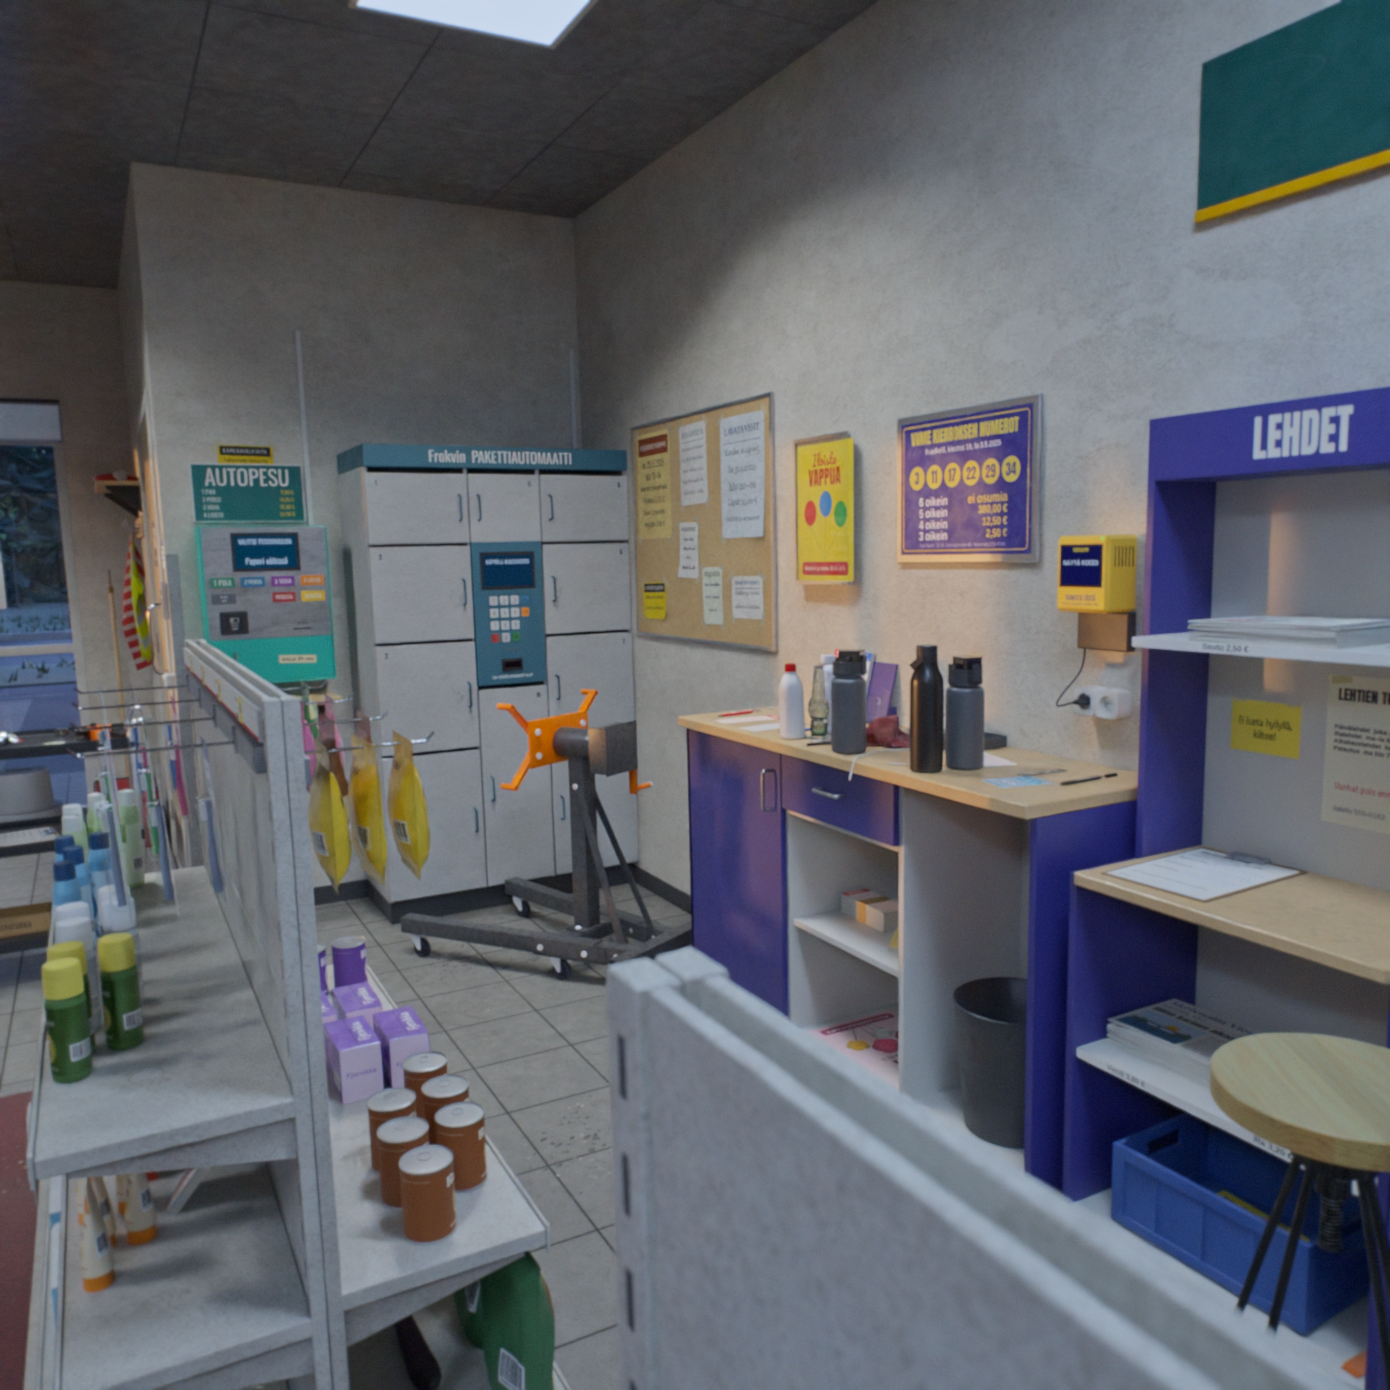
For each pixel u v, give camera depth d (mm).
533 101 3702
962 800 2386
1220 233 2232
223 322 4381
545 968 4000
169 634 4587
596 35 3240
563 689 4698
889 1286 300
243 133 3922
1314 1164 1322
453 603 4434
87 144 3991
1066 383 2610
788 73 3474
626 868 3949
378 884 4628
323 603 4493
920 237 3008
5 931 4006
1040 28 2588
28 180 4350
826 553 3460
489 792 4592
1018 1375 258
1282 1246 1914
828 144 3327
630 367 4629
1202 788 2353
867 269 3217
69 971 1434
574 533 4645
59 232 5037
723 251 3904
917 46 2955
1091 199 2502
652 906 4672
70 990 1436
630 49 3335
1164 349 2369
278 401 4508
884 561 3262
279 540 4384
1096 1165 2323
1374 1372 1745
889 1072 2915
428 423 4802
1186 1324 243
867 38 3130
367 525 4248
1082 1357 239
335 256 4550
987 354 2826
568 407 5094
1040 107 2608
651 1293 441
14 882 5242
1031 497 2717
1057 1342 245
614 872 4968
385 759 4377
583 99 3694
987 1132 2555
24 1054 3391
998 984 2727
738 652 4049
